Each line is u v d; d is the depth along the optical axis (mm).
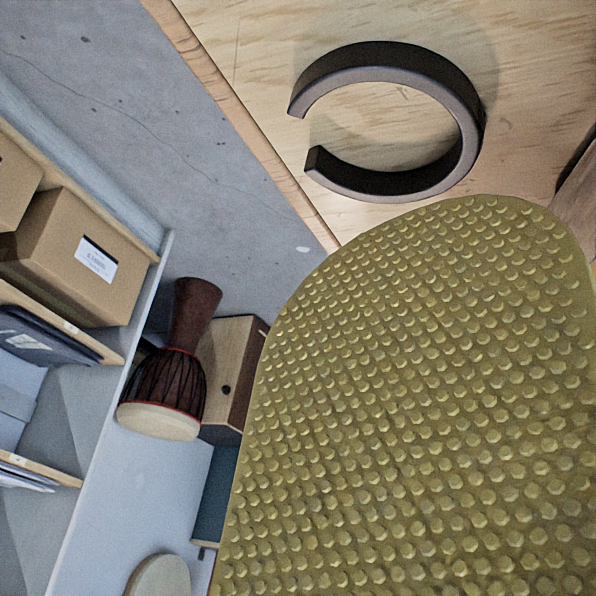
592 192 202
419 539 120
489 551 111
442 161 242
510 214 161
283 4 198
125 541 2222
